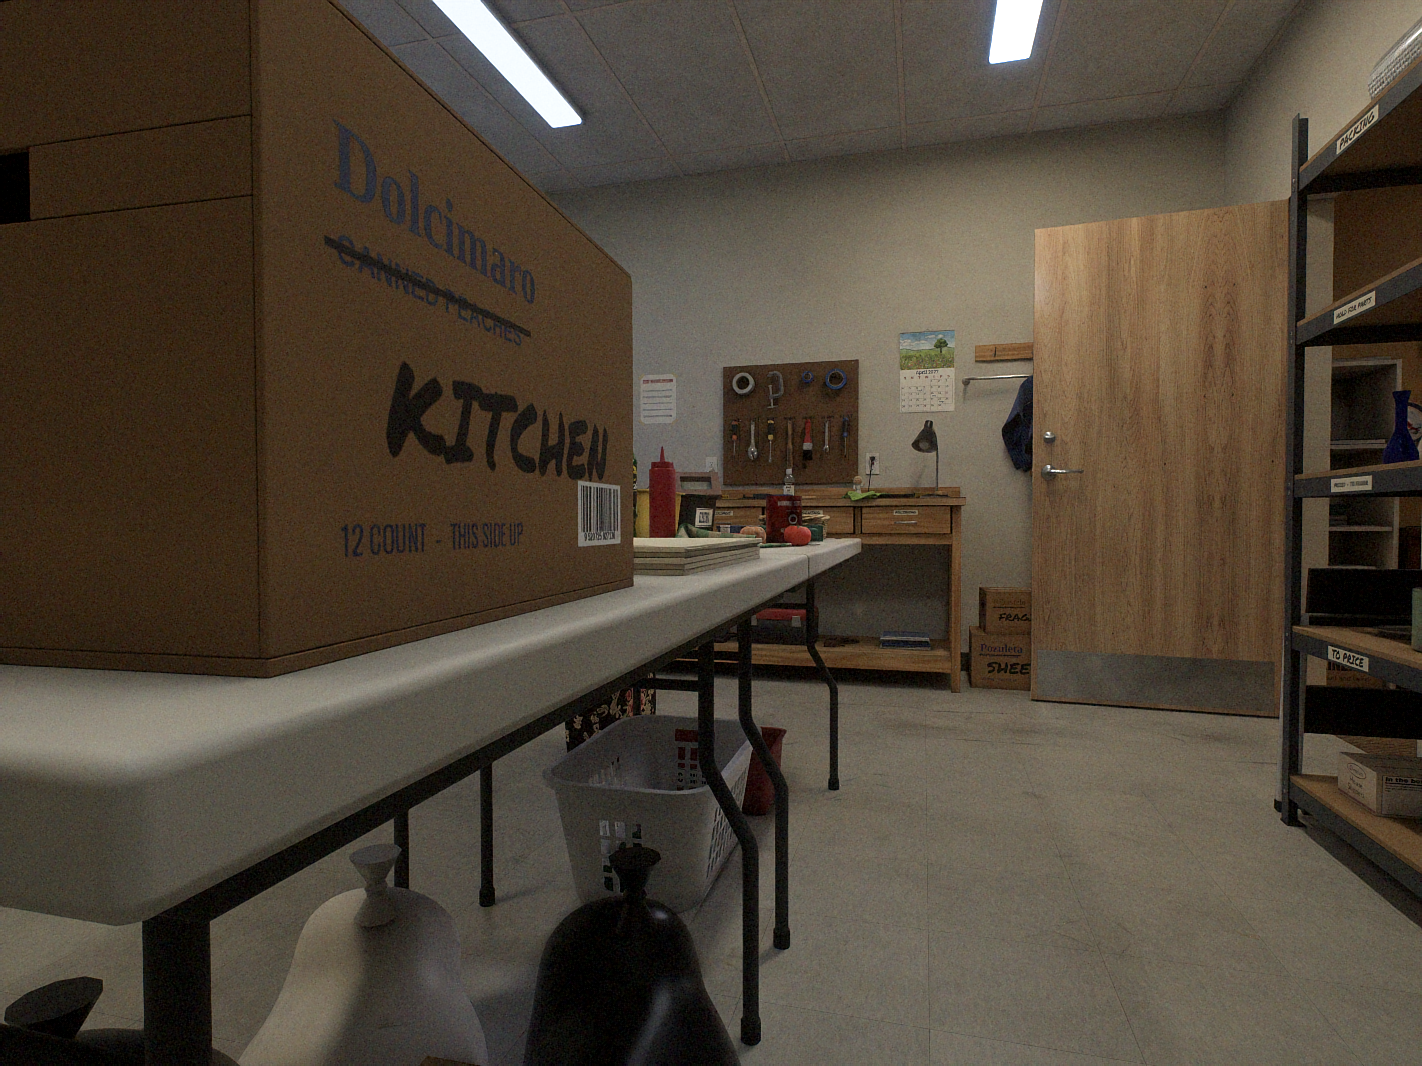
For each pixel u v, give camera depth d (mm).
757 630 3947
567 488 530
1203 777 2399
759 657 3826
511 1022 1234
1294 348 1993
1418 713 2007
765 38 3152
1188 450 3176
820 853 1858
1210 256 3134
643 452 4531
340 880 1723
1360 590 2013
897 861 1813
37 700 244
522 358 465
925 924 1531
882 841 1926
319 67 300
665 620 570
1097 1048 1171
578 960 1003
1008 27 2998
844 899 1632
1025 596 3651
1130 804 2173
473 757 386
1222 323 3125
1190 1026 1221
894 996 1299
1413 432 3484
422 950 1103
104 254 289
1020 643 3623
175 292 282
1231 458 3125
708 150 4106
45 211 295
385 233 339
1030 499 3988
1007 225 3986
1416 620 1615
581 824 1577
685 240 4435
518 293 460
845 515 3679
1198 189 3758
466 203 403
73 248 292
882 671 4091
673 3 2938
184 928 340
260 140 273
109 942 1471
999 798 2222
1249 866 1783
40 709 232
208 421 280
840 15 3010
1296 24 3009
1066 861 1811
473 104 3647
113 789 186
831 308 4229
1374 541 3387
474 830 2000
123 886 186
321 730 244
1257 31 3114
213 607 281
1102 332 3275
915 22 3053
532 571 479
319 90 300
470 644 353
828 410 4222
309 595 296
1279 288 3057
